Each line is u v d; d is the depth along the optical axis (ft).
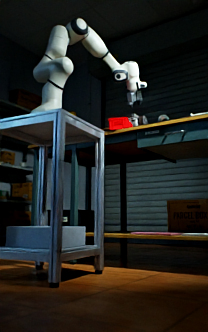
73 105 16.542
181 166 12.653
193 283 4.801
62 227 5.066
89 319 3.027
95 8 12.395
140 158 8.788
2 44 14.123
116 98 14.936
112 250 10.219
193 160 12.435
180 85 13.200
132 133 6.540
